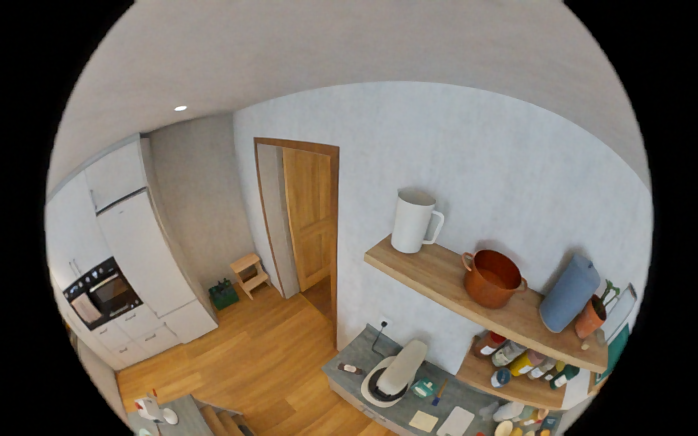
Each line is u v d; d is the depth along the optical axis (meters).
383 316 0.989
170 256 1.146
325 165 1.971
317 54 0.299
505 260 0.446
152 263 1.001
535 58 0.093
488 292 0.367
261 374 1.384
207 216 1.863
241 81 0.442
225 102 0.810
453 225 0.574
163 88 0.233
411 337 0.901
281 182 1.697
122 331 0.636
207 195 1.787
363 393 0.737
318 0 0.106
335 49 0.273
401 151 0.615
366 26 0.173
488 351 0.469
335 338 1.643
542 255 0.366
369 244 0.882
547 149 0.285
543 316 0.291
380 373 0.795
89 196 0.375
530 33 0.055
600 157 0.141
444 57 0.235
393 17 0.138
